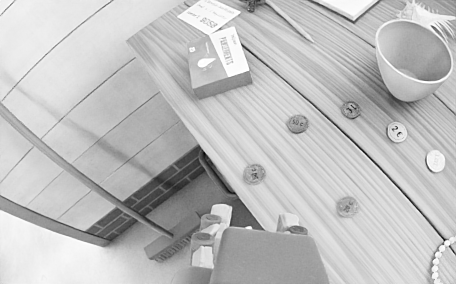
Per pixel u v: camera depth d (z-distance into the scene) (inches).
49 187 32.27
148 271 45.60
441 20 12.24
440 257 8.15
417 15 12.17
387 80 10.97
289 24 16.24
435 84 9.09
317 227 10.47
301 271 2.65
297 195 11.34
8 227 58.93
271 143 12.78
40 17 19.08
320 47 14.78
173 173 47.23
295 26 15.66
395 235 9.33
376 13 15.13
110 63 27.22
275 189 11.71
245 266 2.69
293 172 11.86
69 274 48.31
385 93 12.42
